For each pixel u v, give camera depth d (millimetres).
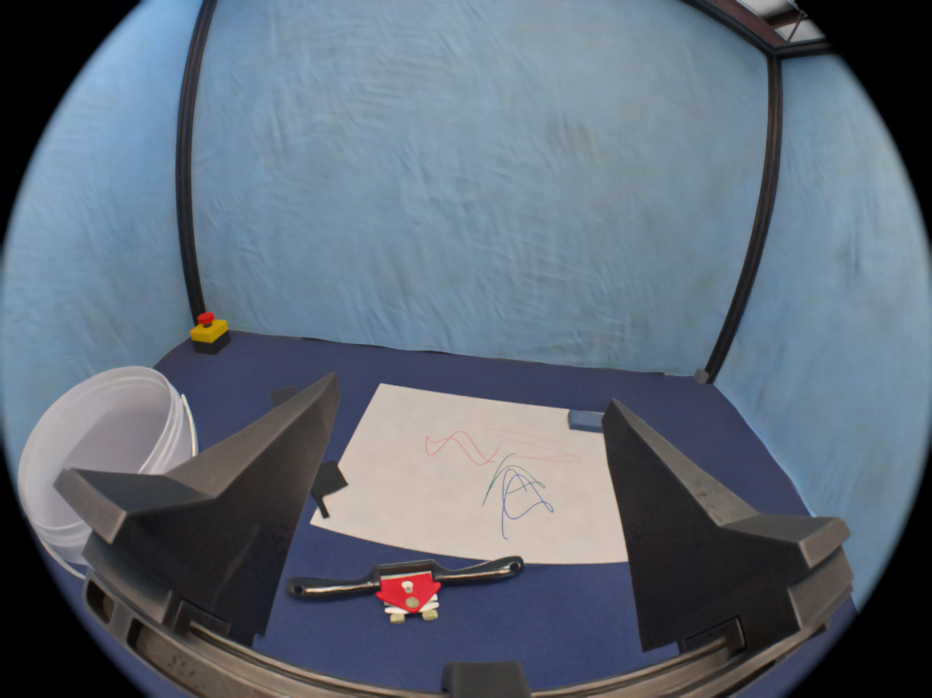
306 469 79
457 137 496
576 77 426
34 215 123
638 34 357
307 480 80
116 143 256
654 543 66
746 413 563
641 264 595
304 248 594
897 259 156
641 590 66
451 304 648
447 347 695
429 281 625
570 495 397
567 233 572
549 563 307
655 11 318
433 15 367
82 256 262
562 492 401
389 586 255
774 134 381
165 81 299
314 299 647
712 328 657
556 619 245
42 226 148
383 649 205
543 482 416
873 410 215
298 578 238
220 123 443
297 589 240
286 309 654
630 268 600
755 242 517
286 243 584
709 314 635
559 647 216
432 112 468
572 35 381
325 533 309
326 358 626
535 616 249
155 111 319
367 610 239
